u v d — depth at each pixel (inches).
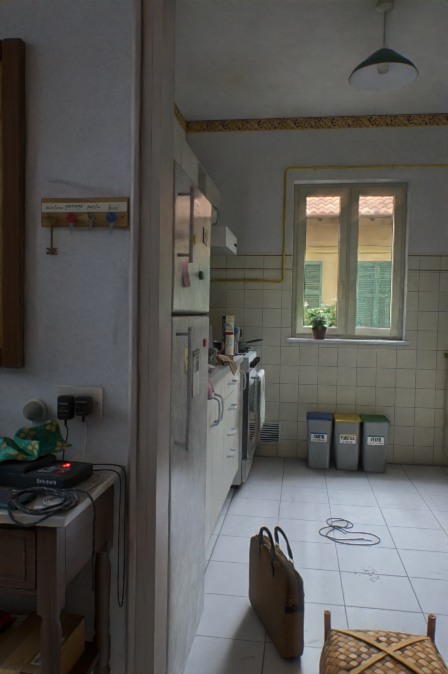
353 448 163.30
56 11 52.51
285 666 72.45
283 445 177.69
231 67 138.85
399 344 169.55
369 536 115.63
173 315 60.55
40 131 53.23
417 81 145.04
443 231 168.31
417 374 170.88
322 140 172.28
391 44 125.55
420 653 63.81
